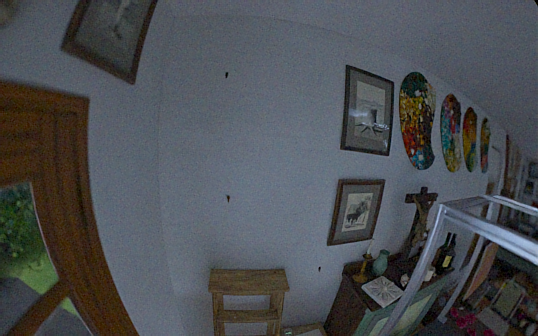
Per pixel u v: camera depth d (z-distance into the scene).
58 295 0.191
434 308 0.881
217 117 0.847
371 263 1.043
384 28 0.672
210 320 1.054
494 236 0.197
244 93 0.840
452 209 0.360
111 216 0.462
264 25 0.784
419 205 0.878
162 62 0.738
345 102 0.874
